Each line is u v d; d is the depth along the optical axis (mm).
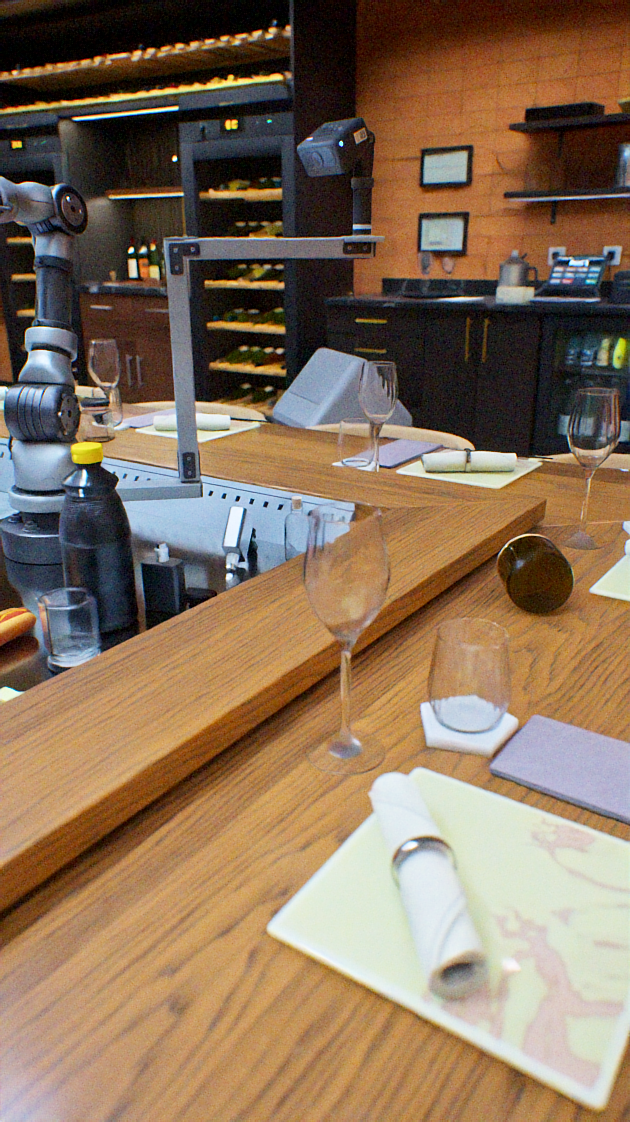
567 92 4195
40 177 6158
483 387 4237
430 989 494
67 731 715
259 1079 469
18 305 6199
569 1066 462
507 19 4256
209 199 5032
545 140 4312
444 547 1135
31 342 1282
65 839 608
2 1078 473
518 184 4445
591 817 675
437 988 495
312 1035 494
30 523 1300
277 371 5015
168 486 1382
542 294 4520
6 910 588
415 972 519
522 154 4393
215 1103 457
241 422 2098
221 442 1946
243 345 5578
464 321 4194
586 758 740
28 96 5994
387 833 600
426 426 4481
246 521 1273
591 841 630
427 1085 465
